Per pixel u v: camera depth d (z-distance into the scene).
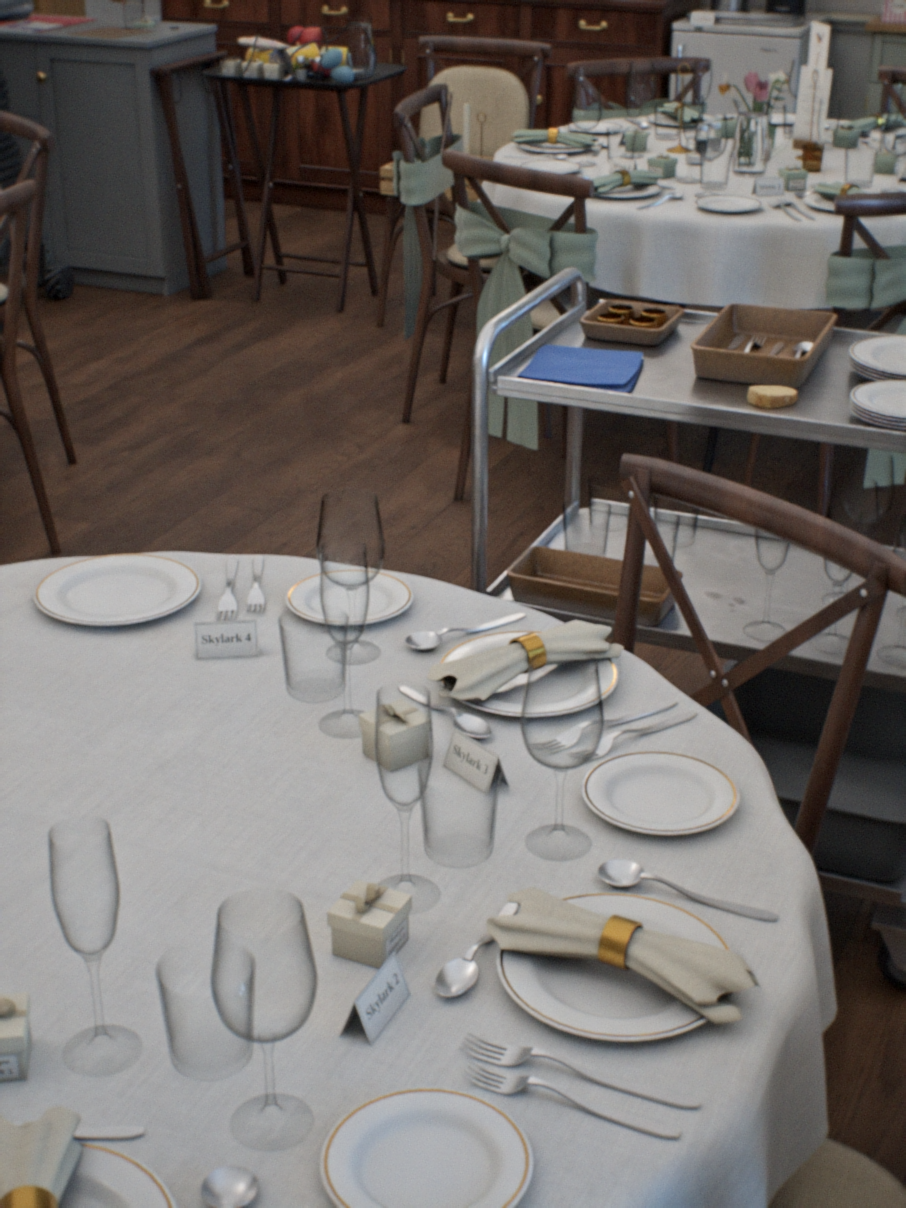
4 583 2.293
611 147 4.874
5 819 1.782
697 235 4.117
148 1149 1.358
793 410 2.485
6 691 2.028
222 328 5.938
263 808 1.802
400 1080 1.430
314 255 6.812
